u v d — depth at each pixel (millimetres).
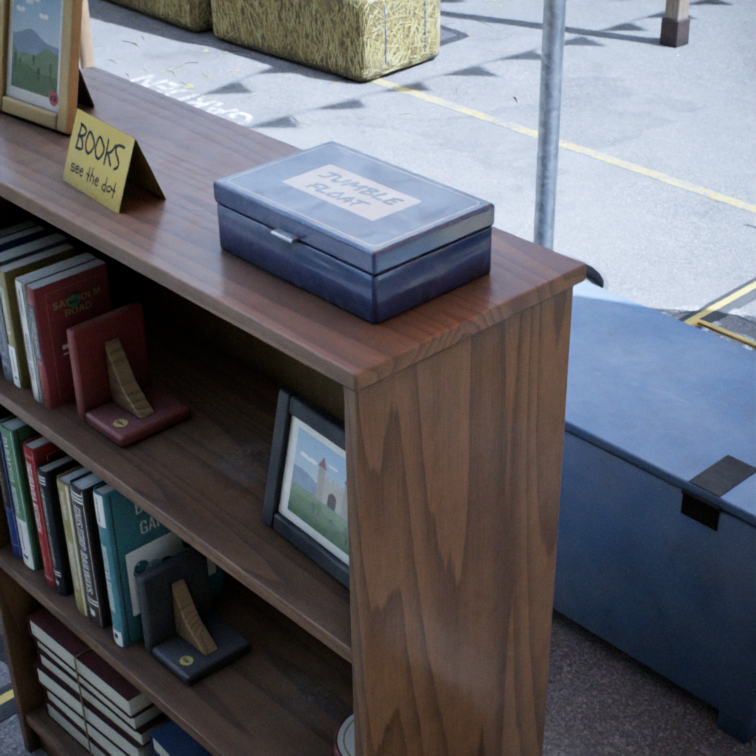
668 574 2334
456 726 1599
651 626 2412
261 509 1657
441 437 1374
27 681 2300
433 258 1328
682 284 3831
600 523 2414
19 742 2391
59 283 1790
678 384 2483
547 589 1625
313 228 1323
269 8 5476
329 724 1823
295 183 1410
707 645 2325
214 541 1605
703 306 3711
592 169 4544
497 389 1409
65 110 1733
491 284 1378
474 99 5134
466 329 1318
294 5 5365
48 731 2288
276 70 5457
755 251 4003
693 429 2357
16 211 1956
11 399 1881
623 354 2578
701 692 2377
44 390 1846
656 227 4152
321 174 1429
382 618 1419
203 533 1618
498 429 1436
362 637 1410
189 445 1778
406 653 1473
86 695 2174
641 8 6123
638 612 2424
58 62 1734
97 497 1831
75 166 1605
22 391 1898
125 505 1857
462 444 1402
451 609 1501
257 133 1744
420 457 1363
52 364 1830
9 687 2498
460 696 1580
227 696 1871
